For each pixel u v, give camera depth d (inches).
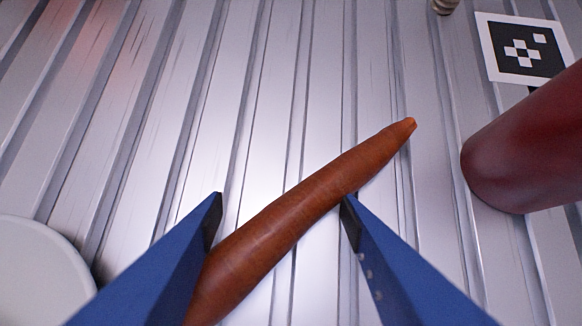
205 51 7.72
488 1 8.97
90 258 5.76
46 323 4.65
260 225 4.99
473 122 7.14
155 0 8.30
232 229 6.29
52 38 7.57
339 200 5.55
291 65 7.59
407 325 2.91
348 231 5.05
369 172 5.74
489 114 7.74
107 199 6.12
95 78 7.19
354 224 4.67
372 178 6.42
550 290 5.66
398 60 8.01
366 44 8.01
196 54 7.59
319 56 7.76
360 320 5.29
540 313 5.69
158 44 7.71
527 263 6.10
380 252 3.70
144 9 8.14
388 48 8.62
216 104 7.00
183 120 6.79
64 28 7.73
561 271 5.81
